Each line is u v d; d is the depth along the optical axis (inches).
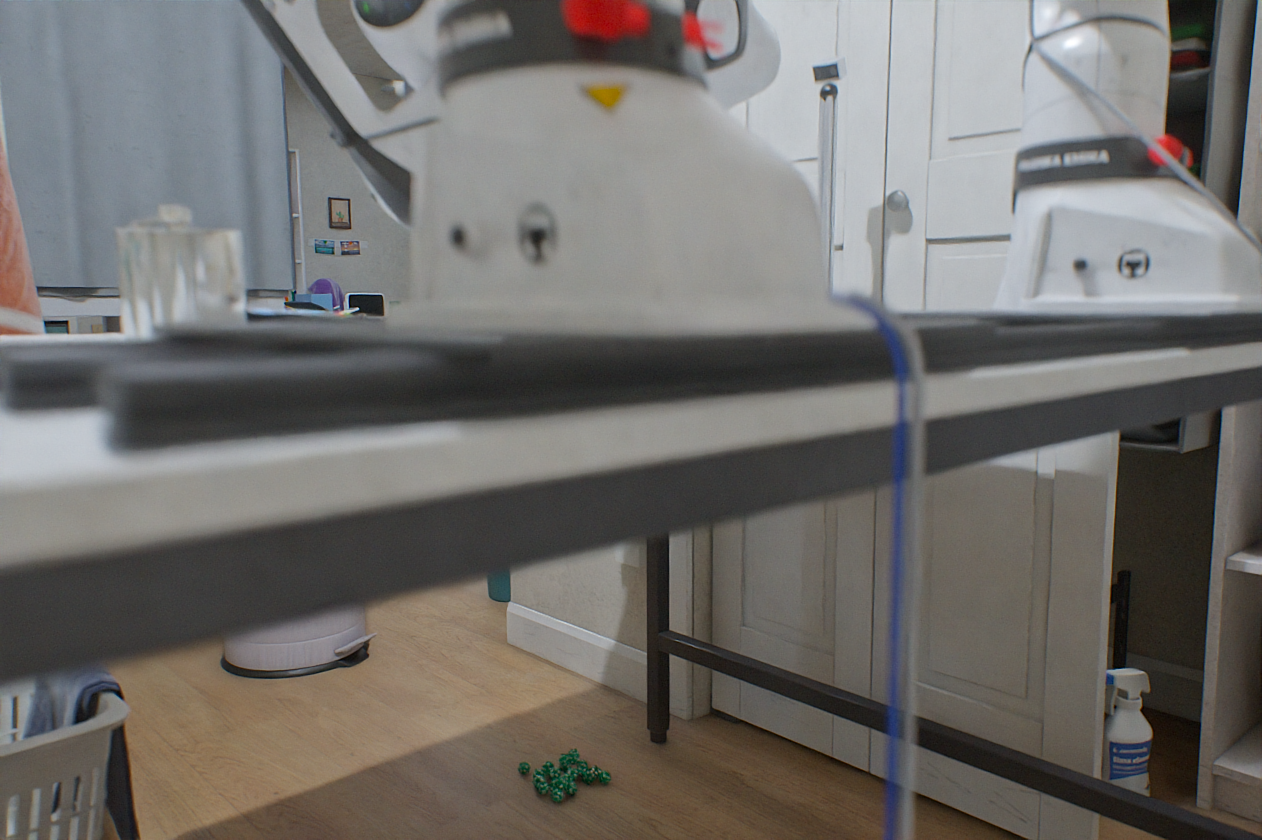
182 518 9.13
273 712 78.70
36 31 85.41
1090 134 31.67
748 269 14.48
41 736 48.76
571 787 64.82
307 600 10.46
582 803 64.06
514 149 15.53
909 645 13.35
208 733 75.07
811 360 16.46
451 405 11.54
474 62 16.35
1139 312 28.05
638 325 13.14
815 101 65.35
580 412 12.83
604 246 14.48
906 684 13.44
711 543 76.19
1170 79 58.03
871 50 61.78
